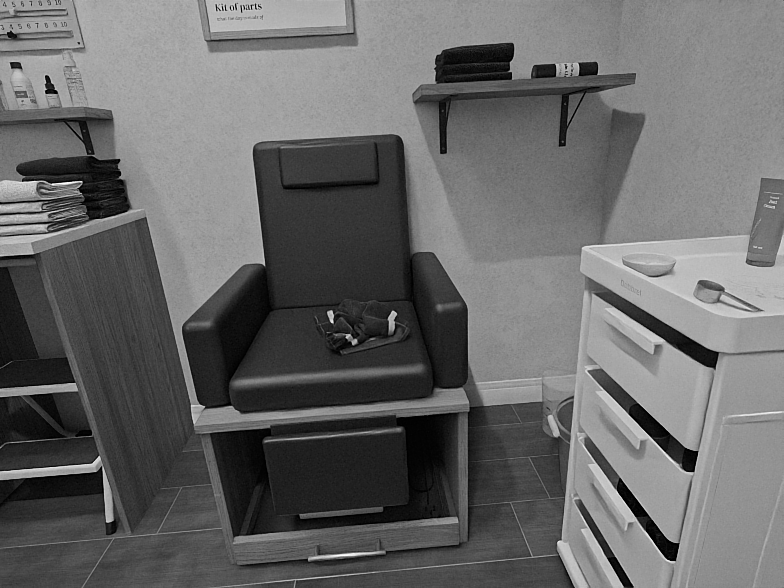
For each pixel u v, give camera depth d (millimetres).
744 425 561
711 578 648
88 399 1169
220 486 1122
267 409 1067
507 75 1264
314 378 1047
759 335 513
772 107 921
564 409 1404
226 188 1523
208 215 1549
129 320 1387
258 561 1177
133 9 1339
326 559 1131
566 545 1072
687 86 1157
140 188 1506
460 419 1100
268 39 1386
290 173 1406
